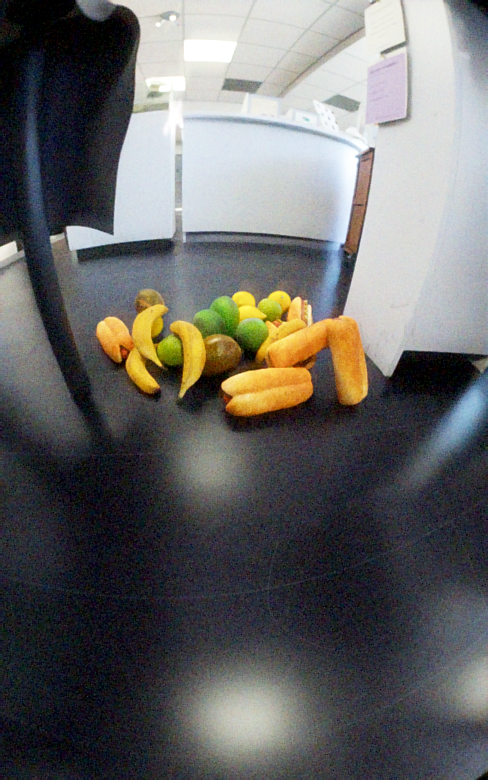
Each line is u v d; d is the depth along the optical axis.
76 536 0.235
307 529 0.260
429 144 0.210
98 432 0.353
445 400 0.438
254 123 1.013
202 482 0.305
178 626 0.177
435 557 0.210
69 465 0.305
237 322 0.514
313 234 1.562
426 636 0.138
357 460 0.332
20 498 0.255
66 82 0.133
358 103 1.883
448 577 0.185
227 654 0.157
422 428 0.378
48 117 0.163
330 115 1.099
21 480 0.275
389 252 0.414
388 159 0.320
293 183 1.307
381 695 0.098
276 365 0.401
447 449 0.339
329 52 0.937
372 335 0.520
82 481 0.290
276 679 0.135
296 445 0.353
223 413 0.395
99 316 0.649
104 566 0.215
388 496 0.286
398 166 0.304
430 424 0.385
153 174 1.094
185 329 0.409
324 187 1.327
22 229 0.210
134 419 0.377
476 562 0.187
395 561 0.218
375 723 0.071
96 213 0.317
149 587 0.205
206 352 0.413
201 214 1.411
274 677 0.137
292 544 0.247
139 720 0.091
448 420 0.392
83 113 0.189
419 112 0.184
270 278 0.939
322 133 1.035
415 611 0.166
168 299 0.735
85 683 0.111
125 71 0.140
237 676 0.139
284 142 1.108
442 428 0.377
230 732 0.089
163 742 0.073
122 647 0.152
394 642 0.144
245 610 0.193
